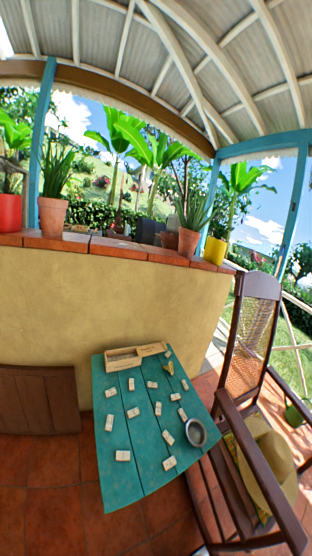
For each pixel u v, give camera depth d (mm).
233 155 1925
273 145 1240
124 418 415
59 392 584
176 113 1825
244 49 653
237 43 641
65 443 582
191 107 1571
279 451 303
